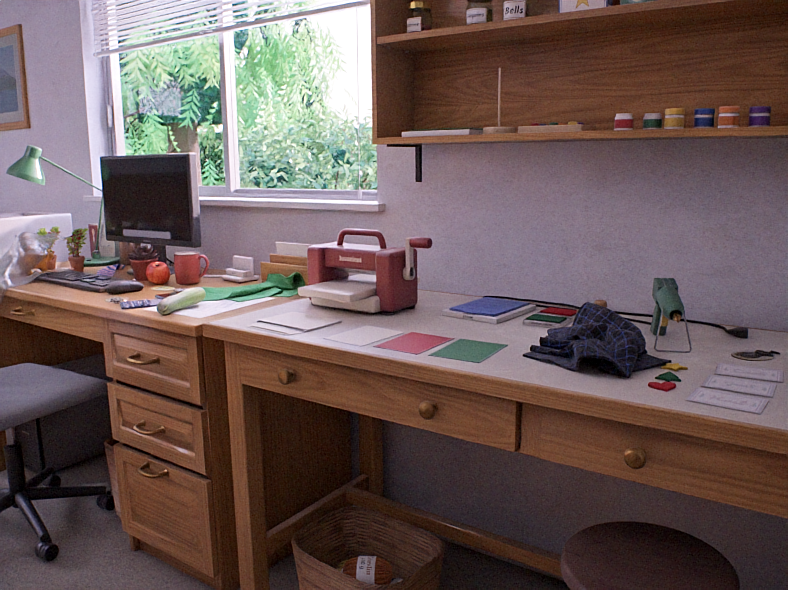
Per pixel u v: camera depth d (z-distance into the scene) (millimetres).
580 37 1559
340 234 1733
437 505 2057
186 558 1807
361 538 1863
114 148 2880
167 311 1695
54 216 2688
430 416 1234
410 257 1622
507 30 1521
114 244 2832
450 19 1744
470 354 1283
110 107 2842
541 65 1624
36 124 3054
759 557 1532
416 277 1684
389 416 1329
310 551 1767
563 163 1662
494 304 1646
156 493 1841
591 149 1616
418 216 1933
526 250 1756
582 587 1082
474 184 1813
